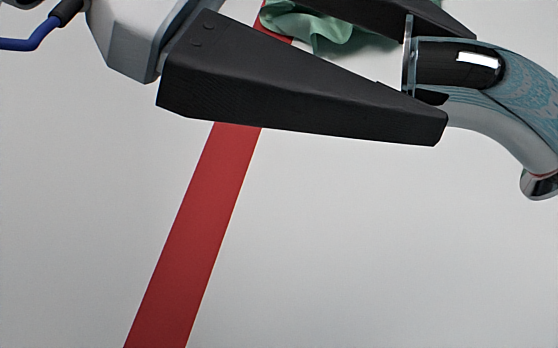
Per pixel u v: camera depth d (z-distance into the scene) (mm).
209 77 432
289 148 809
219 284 704
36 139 794
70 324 670
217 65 435
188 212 750
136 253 719
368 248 739
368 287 713
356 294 707
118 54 443
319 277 716
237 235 738
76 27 900
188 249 725
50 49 875
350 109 454
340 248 737
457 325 695
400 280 720
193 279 705
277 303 696
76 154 785
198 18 450
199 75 431
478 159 817
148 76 446
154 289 697
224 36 448
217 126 821
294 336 678
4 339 658
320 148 812
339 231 749
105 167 778
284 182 781
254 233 741
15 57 864
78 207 746
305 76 451
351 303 701
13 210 739
